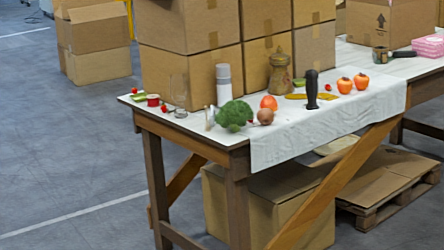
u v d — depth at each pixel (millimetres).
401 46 3698
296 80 3166
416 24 3742
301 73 3223
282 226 3049
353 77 3216
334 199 3265
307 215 2945
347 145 4573
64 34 6311
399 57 3507
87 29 6076
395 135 4521
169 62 2872
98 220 3733
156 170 3209
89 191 4090
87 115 5426
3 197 4055
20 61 7262
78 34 6045
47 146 4827
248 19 2913
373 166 3875
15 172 4409
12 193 4104
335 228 3529
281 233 2861
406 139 4622
